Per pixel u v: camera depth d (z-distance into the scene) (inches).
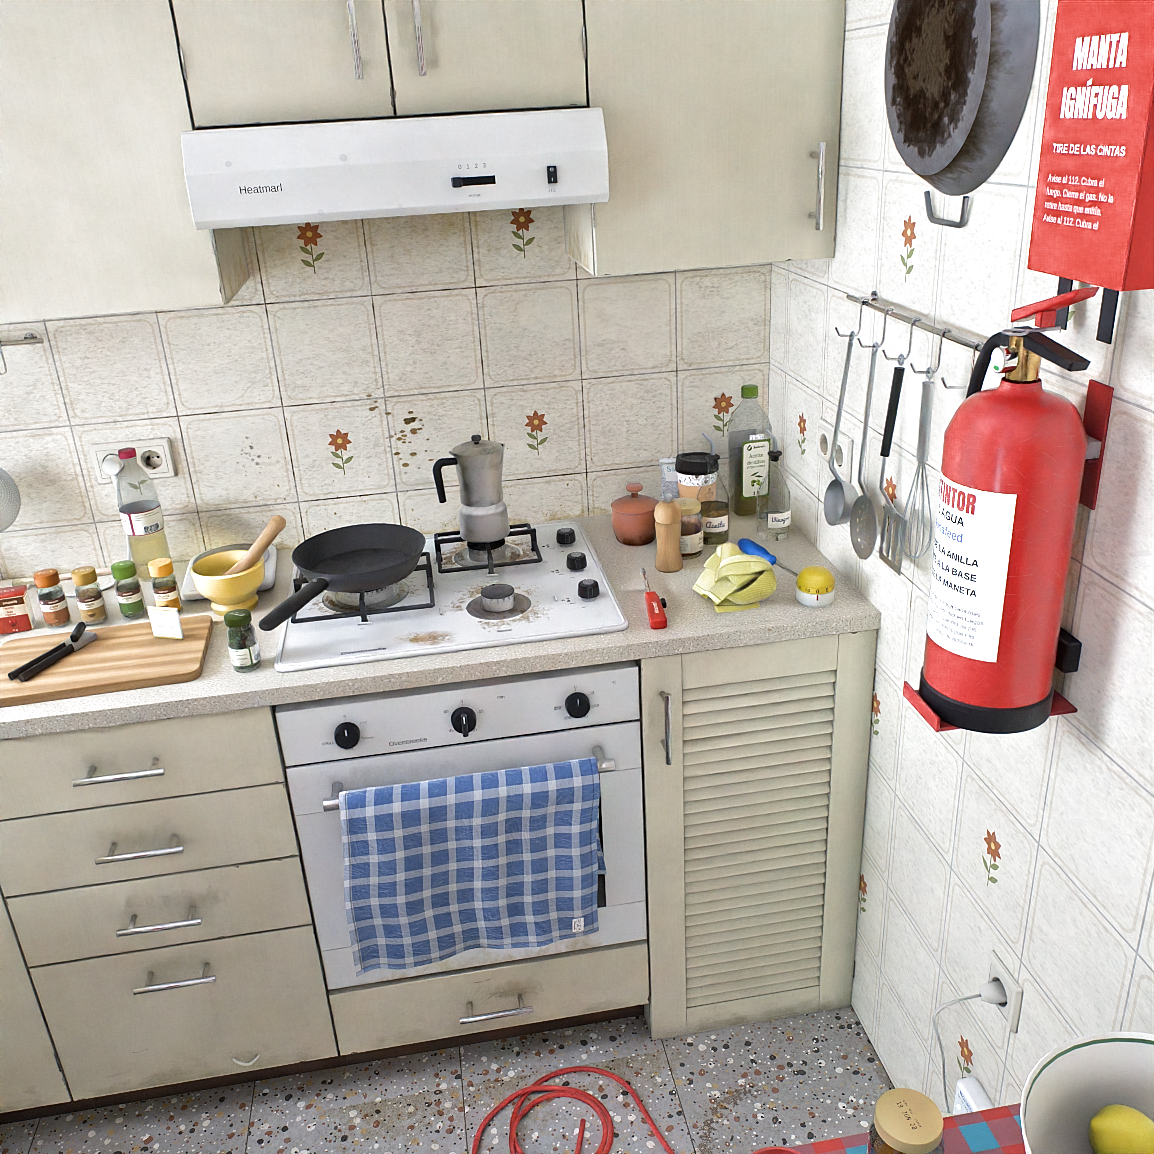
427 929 71.84
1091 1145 39.23
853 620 70.82
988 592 45.88
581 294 82.89
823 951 82.53
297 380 81.90
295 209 59.66
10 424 79.70
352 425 83.96
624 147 66.88
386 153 59.52
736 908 79.84
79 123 61.46
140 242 64.45
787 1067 80.43
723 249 70.41
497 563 78.81
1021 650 46.66
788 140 68.35
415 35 61.10
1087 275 42.99
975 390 47.97
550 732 70.93
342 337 81.19
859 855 79.29
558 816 70.08
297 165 58.85
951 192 55.27
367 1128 77.48
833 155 69.19
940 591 47.89
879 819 75.39
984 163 51.48
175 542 85.31
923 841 68.52
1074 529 45.80
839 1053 81.36
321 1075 81.97
